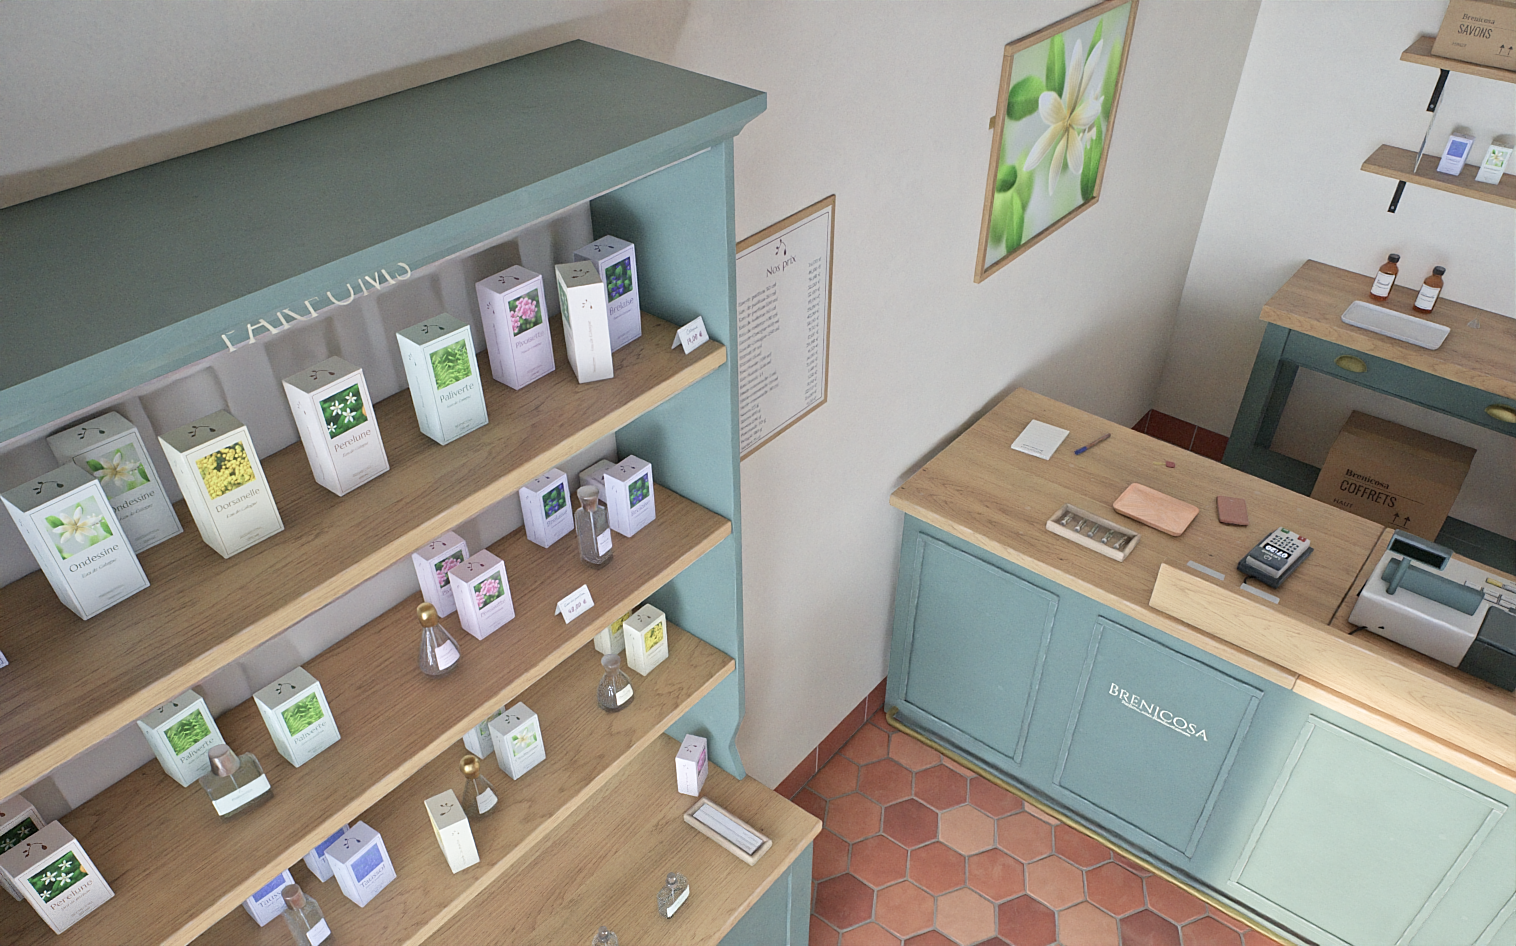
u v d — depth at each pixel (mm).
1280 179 3783
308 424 1203
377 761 1364
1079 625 2644
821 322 2200
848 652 3049
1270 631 2289
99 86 1027
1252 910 2800
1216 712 2530
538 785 1730
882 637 3208
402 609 1569
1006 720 2987
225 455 1115
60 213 1000
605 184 1208
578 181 1128
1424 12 3292
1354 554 2605
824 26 1835
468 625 1525
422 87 1282
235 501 1147
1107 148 2978
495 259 1460
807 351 2203
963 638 2918
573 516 1739
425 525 1224
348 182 1071
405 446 1332
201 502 1119
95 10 999
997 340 2971
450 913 1576
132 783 1328
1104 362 3797
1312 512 2723
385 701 1438
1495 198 3244
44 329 845
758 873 2019
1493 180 3301
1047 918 2899
